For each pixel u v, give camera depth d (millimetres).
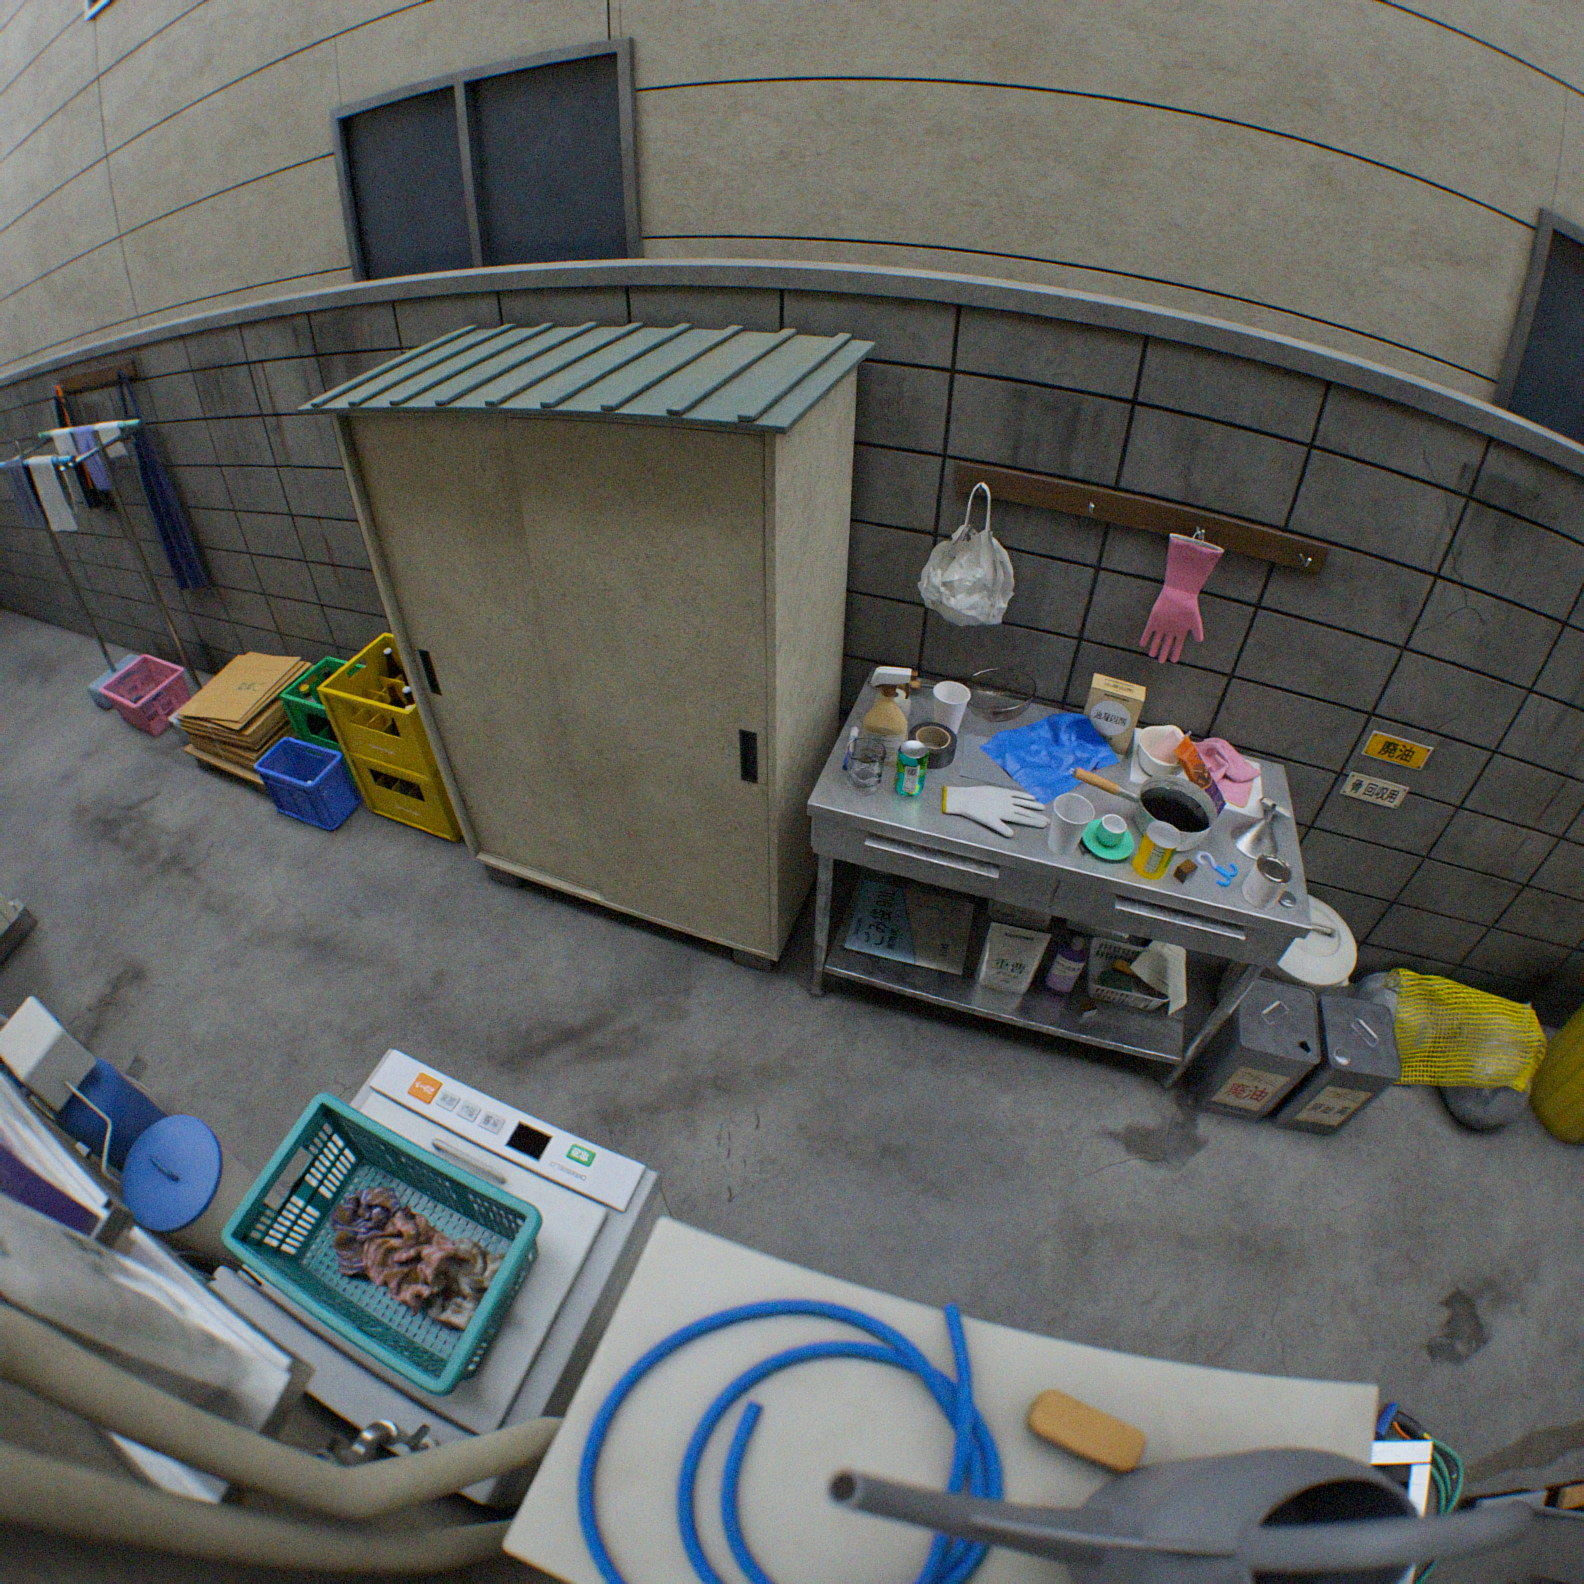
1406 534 1389
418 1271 873
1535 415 1453
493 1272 905
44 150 2244
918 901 2290
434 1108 1123
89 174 2320
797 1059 2116
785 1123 1972
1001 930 1967
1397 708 1636
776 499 1335
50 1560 139
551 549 1577
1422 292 1415
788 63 1622
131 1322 324
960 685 1872
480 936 2405
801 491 1456
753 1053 2129
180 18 1727
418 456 1564
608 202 2040
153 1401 275
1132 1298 1583
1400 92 1115
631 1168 1072
